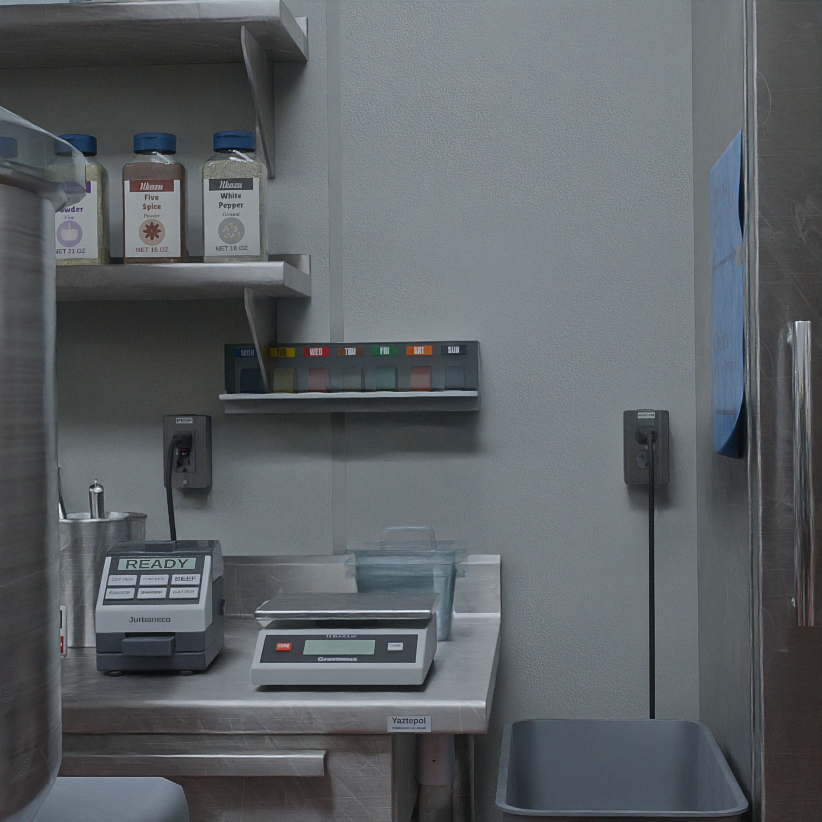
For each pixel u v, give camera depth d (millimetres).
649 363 2708
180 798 505
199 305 2761
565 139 2716
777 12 1955
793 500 1956
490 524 2728
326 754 2001
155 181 2528
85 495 2776
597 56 2712
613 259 2711
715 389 2380
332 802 2001
